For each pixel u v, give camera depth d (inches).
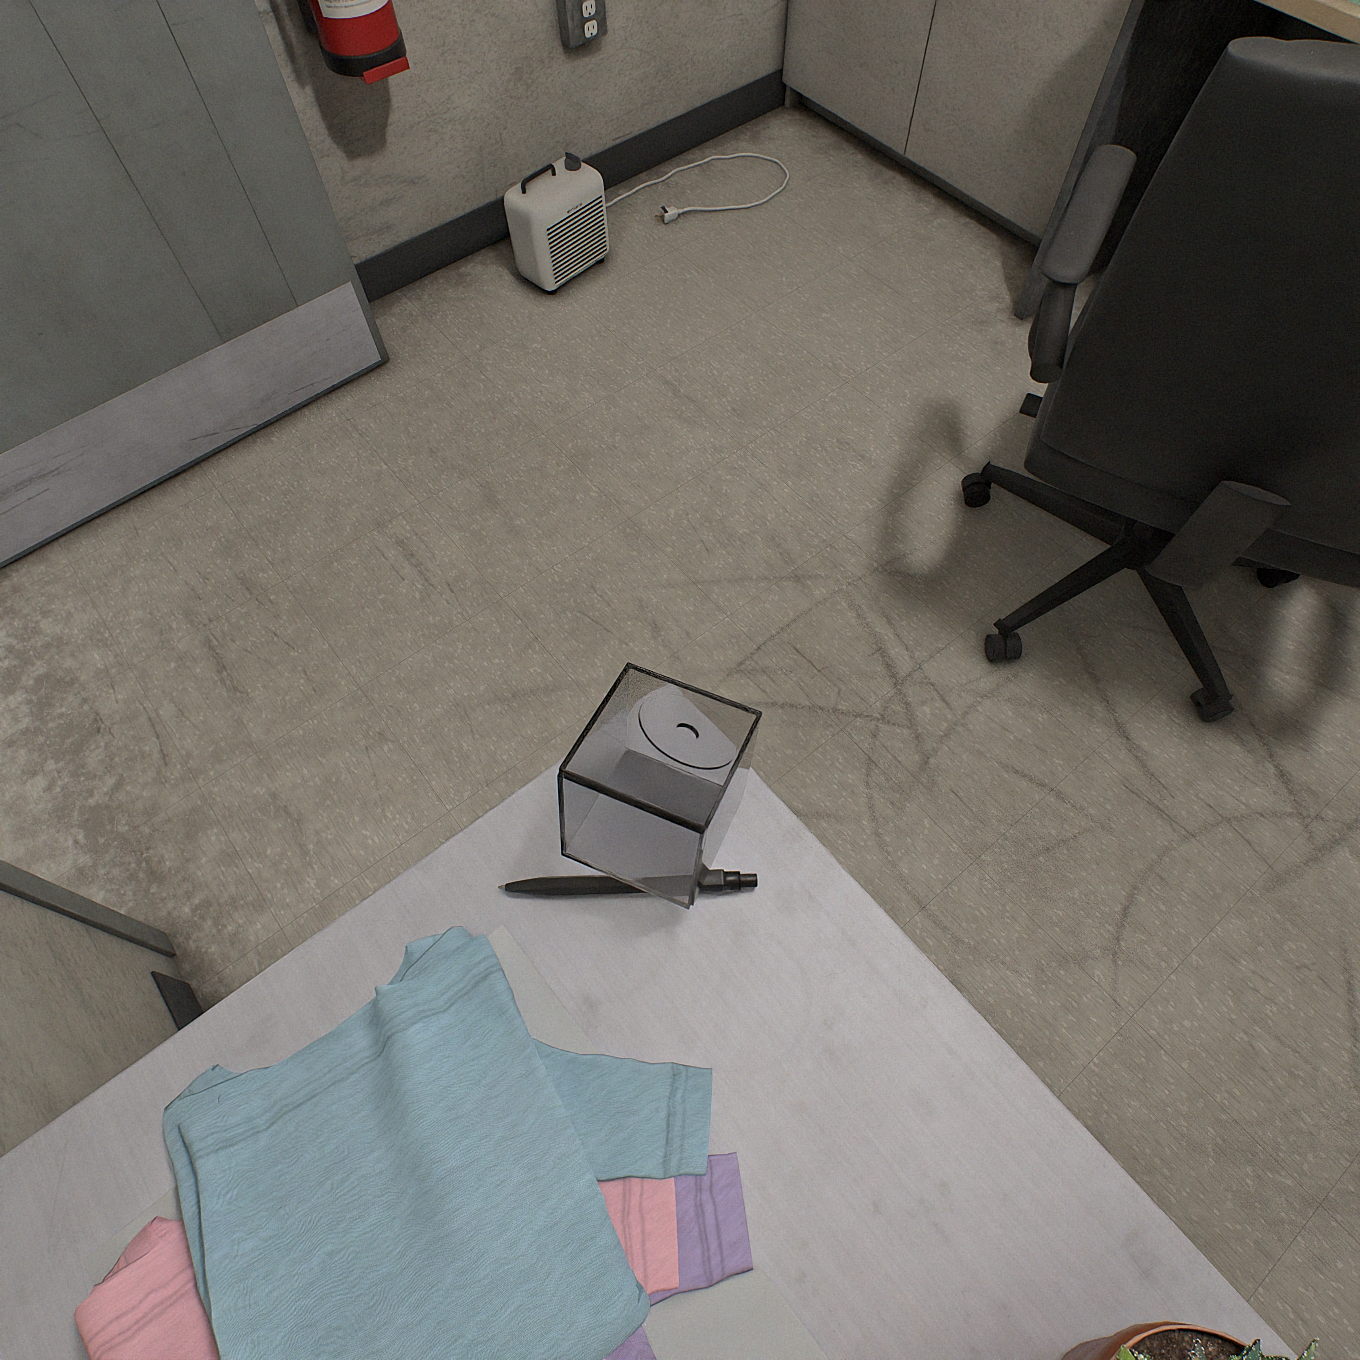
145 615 64.91
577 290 82.71
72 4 48.45
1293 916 53.28
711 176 91.53
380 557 67.37
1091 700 60.70
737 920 18.34
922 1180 15.99
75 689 61.86
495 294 82.53
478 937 17.23
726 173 91.77
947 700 60.80
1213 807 56.77
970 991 51.30
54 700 61.44
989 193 82.90
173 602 65.47
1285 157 29.87
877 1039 17.17
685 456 72.22
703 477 71.08
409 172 76.14
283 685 61.87
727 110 93.46
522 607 64.96
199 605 65.31
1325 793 57.18
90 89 51.41
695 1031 17.28
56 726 60.43
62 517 67.30
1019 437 72.93
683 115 90.26
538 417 74.57
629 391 76.01
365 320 73.50
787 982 17.72
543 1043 16.84
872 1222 15.67
